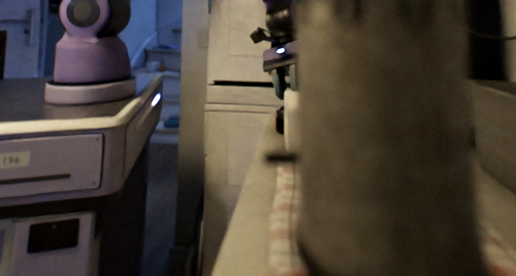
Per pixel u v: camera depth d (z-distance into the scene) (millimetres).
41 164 641
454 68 161
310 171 175
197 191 1664
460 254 153
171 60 3972
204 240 929
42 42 2143
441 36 158
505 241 392
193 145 1680
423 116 153
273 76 777
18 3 2149
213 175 935
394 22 155
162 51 4020
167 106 3616
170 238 1951
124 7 879
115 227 1128
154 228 2042
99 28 814
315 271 166
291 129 571
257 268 337
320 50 171
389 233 151
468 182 160
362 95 157
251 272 332
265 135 700
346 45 162
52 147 644
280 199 440
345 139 160
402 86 154
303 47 184
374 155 154
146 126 902
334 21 166
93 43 802
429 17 157
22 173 637
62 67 798
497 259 358
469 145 164
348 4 162
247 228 396
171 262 1644
